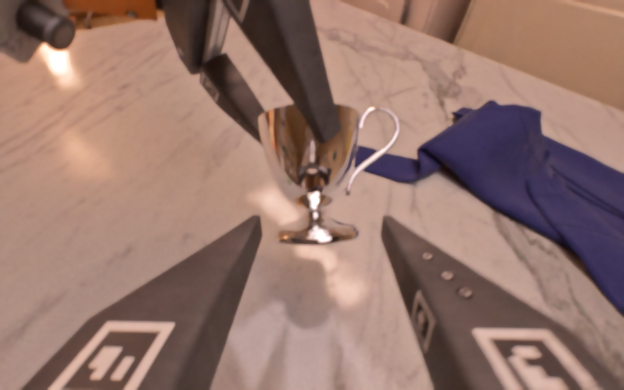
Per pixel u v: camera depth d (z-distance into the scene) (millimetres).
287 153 145
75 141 363
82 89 450
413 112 439
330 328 222
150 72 496
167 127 390
